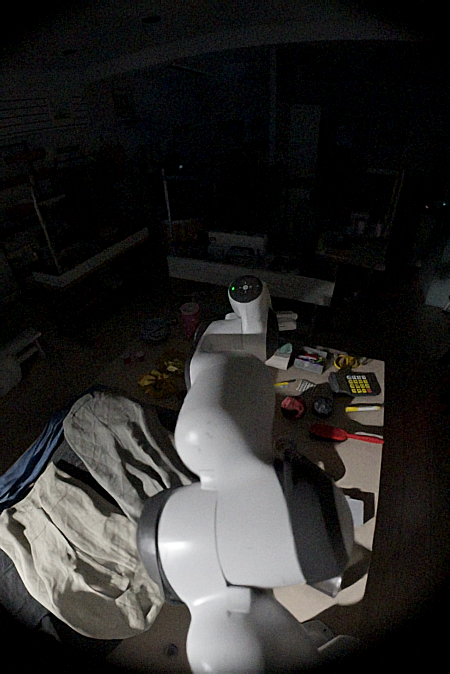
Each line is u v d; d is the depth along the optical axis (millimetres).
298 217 2484
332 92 5254
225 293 3253
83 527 536
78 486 608
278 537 190
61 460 698
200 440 246
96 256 2365
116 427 734
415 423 1746
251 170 3755
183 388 1107
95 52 2648
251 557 190
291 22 2149
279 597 545
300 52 3231
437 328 2541
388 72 3871
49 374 2326
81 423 763
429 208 2922
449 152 3122
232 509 216
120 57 2988
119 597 480
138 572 515
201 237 1826
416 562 1088
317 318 2782
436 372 2092
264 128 6352
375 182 4863
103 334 2753
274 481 223
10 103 2630
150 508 254
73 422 764
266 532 195
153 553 220
